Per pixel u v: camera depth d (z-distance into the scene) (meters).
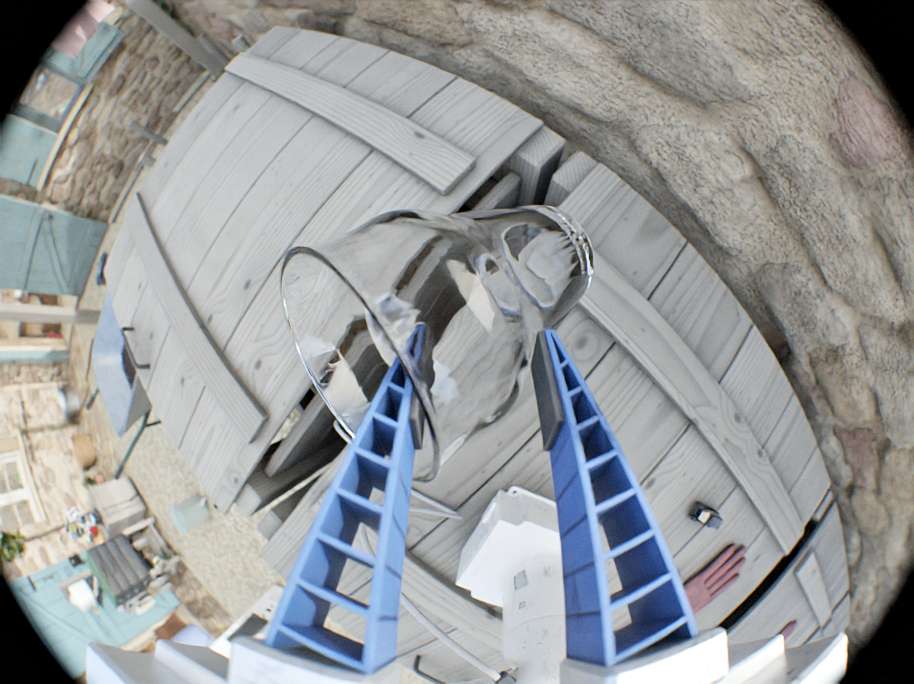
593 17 0.209
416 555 0.377
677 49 0.171
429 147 0.354
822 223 0.169
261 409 0.396
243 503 0.432
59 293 1.447
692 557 0.327
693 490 0.330
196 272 0.426
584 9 0.204
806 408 0.390
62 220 1.099
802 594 0.264
